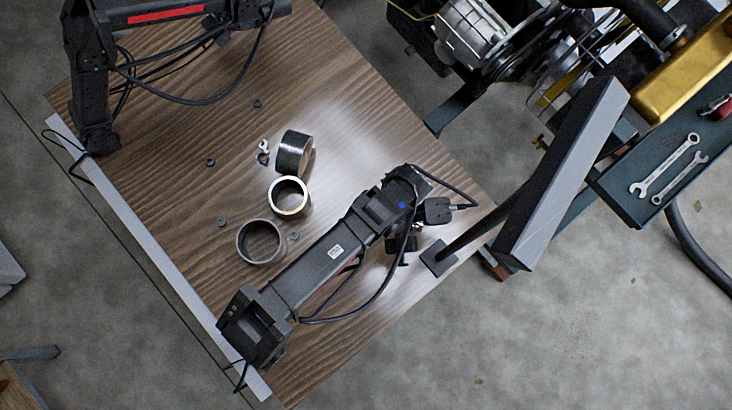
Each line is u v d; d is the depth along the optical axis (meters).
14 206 1.947
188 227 1.159
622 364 1.866
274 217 1.164
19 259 1.913
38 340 1.863
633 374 1.861
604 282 1.917
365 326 1.124
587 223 1.955
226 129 1.199
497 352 1.870
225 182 1.177
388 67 2.057
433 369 1.857
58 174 1.970
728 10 0.921
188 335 1.870
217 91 1.215
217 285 1.137
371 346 1.869
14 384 1.550
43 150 1.986
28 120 2.006
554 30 1.206
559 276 1.919
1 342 1.861
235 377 1.847
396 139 1.199
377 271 1.145
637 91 0.893
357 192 1.176
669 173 1.056
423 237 1.159
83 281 1.901
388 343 1.872
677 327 1.891
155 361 1.854
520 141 2.009
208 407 1.828
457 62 1.488
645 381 1.857
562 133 0.444
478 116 2.025
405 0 1.477
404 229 0.898
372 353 1.865
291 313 0.710
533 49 1.373
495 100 2.037
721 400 1.848
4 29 2.070
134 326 1.874
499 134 2.013
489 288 1.909
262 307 0.694
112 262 1.914
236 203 1.169
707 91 1.087
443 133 2.012
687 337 1.885
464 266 1.922
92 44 0.823
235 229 1.159
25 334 1.866
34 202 1.950
